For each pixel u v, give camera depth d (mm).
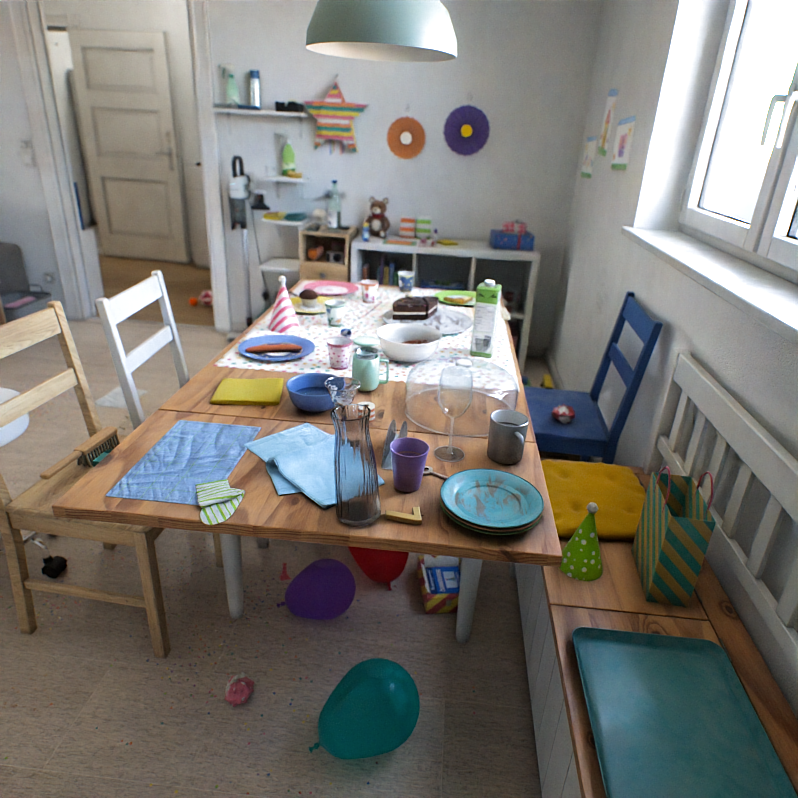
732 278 1541
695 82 2129
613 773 950
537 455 1301
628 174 2481
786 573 1159
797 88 1537
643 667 1145
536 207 3692
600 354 2686
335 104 3452
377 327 2071
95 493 1087
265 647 1713
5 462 2530
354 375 1541
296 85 3530
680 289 1816
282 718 1512
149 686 1577
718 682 1122
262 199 3782
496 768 1421
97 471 1153
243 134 3670
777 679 1158
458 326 2092
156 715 1502
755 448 1215
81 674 1600
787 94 1558
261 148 3694
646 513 1385
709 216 2008
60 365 3515
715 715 1056
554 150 3549
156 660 1653
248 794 1337
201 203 5613
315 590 1732
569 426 2105
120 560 2014
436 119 3538
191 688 1578
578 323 3191
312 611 1744
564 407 2112
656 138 2214
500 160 3599
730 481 1409
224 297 4103
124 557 2028
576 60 3348
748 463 1237
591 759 972
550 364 3848
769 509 1159
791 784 922
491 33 3332
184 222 5924
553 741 1235
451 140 3560
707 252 1899
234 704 1518
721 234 1906
